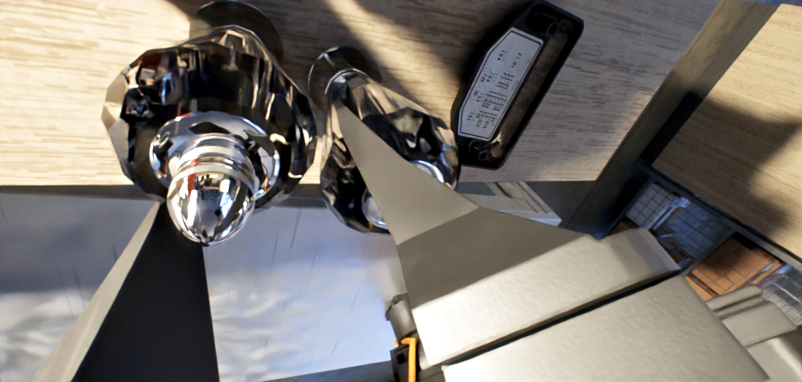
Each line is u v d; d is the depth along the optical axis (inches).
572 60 9.60
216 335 16.43
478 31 8.15
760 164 61.48
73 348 2.92
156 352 3.36
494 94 9.34
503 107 9.72
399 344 18.21
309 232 14.13
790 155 58.13
